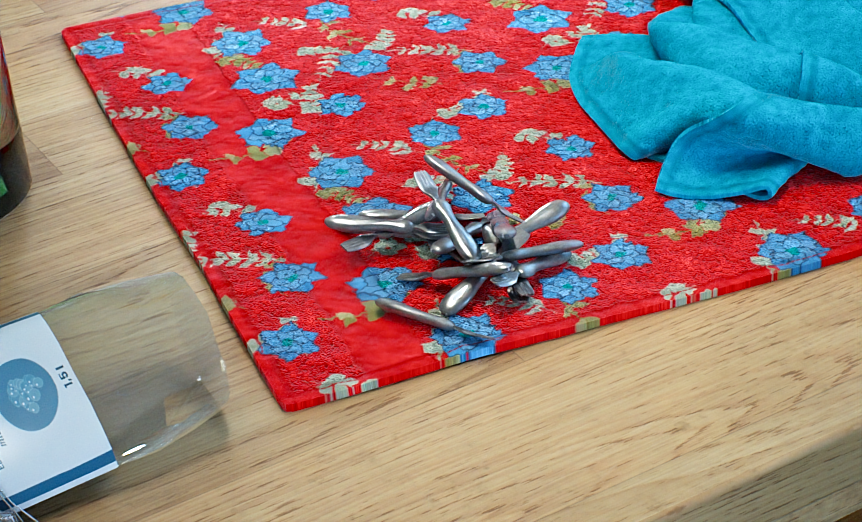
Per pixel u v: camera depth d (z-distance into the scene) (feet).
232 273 3.098
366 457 2.730
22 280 3.140
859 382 2.811
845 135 3.194
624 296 2.993
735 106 3.173
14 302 3.090
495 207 3.161
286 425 2.798
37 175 3.408
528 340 2.919
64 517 2.659
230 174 3.347
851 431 2.731
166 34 3.794
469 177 3.299
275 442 2.768
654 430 2.746
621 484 2.655
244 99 3.562
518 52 3.659
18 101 3.632
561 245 3.028
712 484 2.645
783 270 3.028
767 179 3.179
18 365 2.729
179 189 3.316
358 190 3.283
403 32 3.746
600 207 3.201
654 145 3.295
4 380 2.715
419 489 2.668
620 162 3.313
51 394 2.699
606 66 3.466
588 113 3.441
